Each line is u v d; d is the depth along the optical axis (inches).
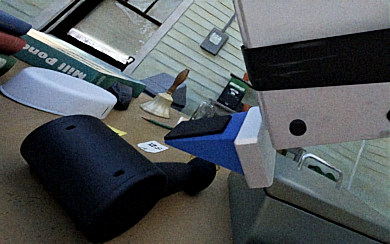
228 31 91.81
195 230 6.24
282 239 6.40
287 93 2.09
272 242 6.25
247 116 3.32
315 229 6.95
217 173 12.08
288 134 2.31
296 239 6.60
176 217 6.36
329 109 2.15
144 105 18.08
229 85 78.32
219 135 2.92
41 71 9.19
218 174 12.01
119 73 18.96
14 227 3.73
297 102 2.13
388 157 89.72
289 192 6.61
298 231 6.67
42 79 8.46
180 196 7.62
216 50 85.07
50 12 68.98
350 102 2.11
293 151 73.86
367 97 2.08
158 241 5.12
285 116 2.21
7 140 5.73
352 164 104.71
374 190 87.11
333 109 2.15
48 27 69.85
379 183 86.80
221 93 82.53
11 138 5.89
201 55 85.93
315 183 9.08
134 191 4.50
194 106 81.47
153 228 5.44
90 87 10.92
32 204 4.33
